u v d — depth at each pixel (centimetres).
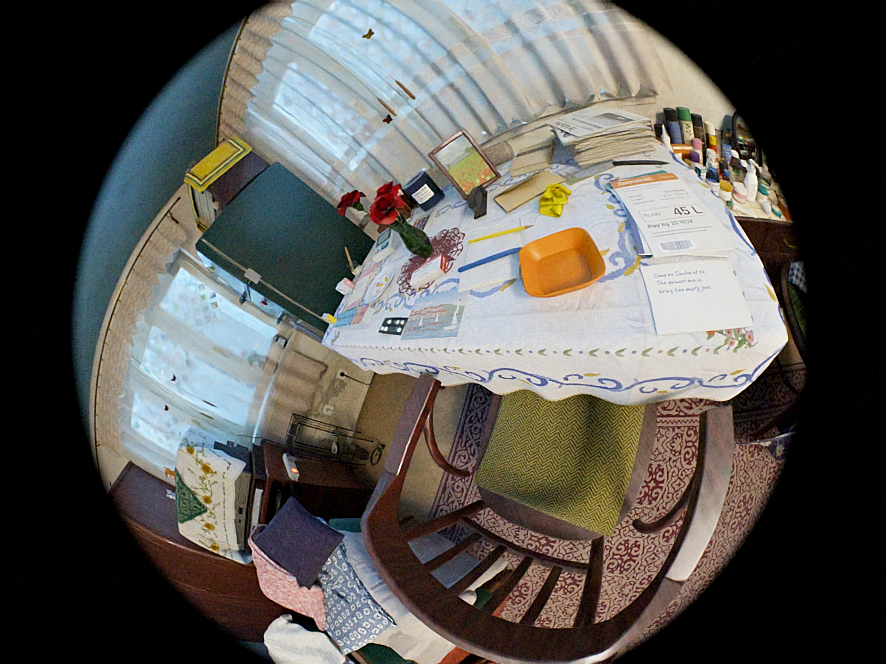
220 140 56.9
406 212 84.6
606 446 32.0
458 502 86.3
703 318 10.8
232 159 51.8
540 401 46.8
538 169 42.2
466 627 8.9
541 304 26.4
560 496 32.6
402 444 38.5
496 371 35.5
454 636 7.3
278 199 77.2
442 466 45.4
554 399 36.4
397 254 70.8
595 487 29.0
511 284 31.5
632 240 20.2
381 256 77.1
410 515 96.8
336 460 136.1
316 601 29.2
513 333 27.3
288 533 39.0
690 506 6.8
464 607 13.0
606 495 26.6
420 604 12.8
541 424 44.0
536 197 37.6
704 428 10.1
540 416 45.0
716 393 13.2
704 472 7.4
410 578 17.7
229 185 55.2
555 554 47.2
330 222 101.4
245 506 54.5
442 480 98.3
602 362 20.6
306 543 38.1
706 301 10.8
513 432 47.5
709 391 14.2
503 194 45.2
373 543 21.9
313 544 38.7
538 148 44.4
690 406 41.3
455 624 9.5
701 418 11.3
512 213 40.2
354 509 100.4
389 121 59.3
